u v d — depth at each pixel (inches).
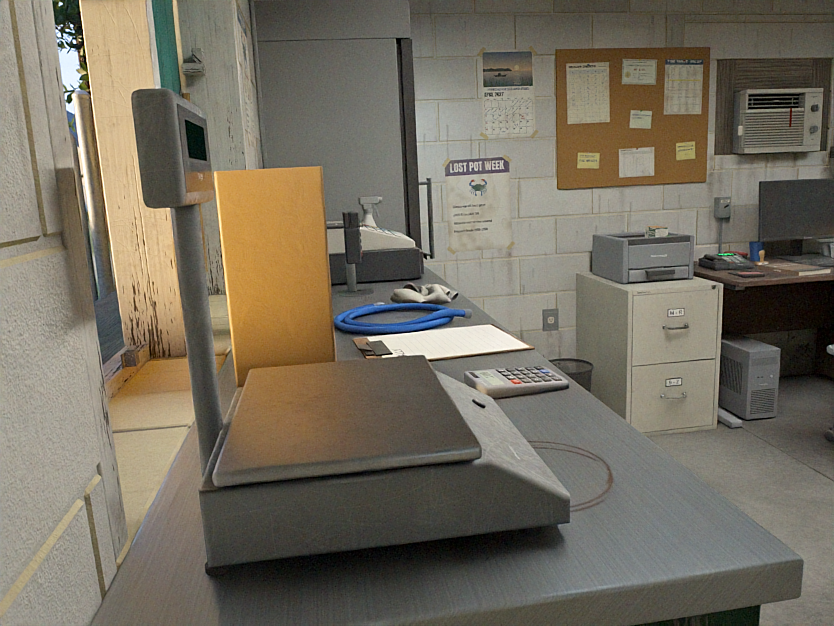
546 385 40.20
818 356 151.10
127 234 50.66
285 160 103.63
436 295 68.70
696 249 144.06
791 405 135.03
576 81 132.67
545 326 141.85
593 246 135.49
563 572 22.12
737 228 144.57
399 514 23.04
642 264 123.52
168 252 51.36
